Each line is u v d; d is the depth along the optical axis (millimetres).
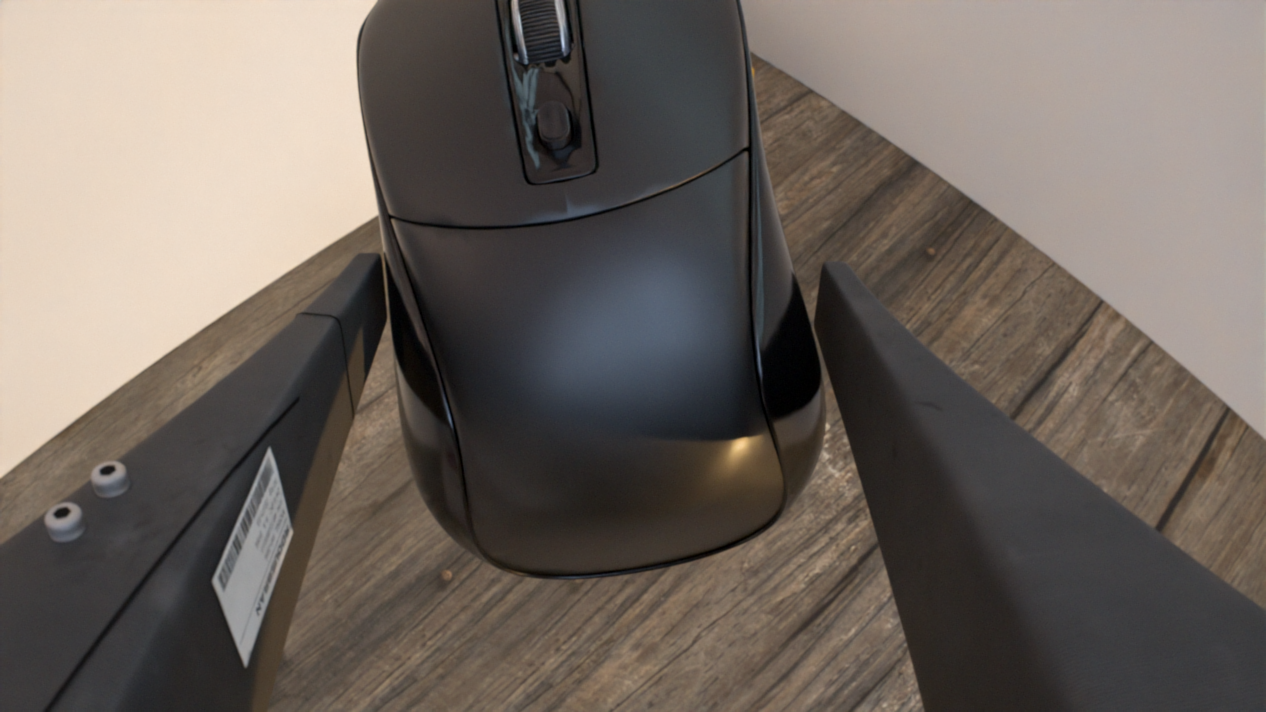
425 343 116
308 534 95
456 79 119
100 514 69
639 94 115
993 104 522
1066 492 78
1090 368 507
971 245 562
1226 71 375
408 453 124
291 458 90
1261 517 443
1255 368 455
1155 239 475
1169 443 475
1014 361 511
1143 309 511
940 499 82
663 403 111
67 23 349
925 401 94
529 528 117
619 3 123
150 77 404
